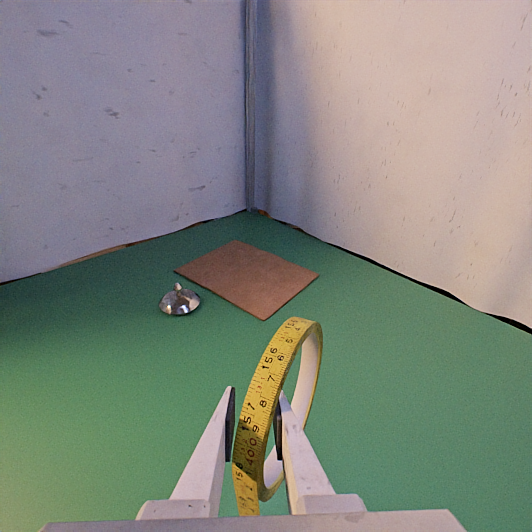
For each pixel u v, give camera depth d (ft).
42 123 2.002
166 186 2.746
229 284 2.241
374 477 1.210
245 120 3.080
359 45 2.109
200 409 1.425
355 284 2.343
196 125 2.750
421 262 2.347
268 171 3.239
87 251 2.549
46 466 1.196
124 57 2.152
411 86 1.992
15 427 1.320
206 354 1.706
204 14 2.402
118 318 1.924
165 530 0.171
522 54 1.584
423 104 1.970
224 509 1.101
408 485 1.190
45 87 1.948
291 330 0.478
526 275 1.903
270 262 2.528
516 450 1.321
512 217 1.817
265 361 0.433
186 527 0.173
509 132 1.736
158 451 1.260
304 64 2.494
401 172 2.224
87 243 2.525
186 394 1.489
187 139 2.745
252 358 1.694
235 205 3.413
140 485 1.154
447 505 1.139
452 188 2.017
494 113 1.742
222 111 2.829
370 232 2.597
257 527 0.174
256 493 0.417
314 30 2.337
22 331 1.797
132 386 1.515
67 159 2.191
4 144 1.899
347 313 2.050
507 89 1.671
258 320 1.959
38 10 1.792
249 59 2.719
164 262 2.507
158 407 1.426
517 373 1.675
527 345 1.859
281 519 0.179
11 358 1.629
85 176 2.321
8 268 2.176
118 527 0.173
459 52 1.749
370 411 1.450
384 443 1.325
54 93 1.994
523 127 1.682
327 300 2.162
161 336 1.808
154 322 1.906
